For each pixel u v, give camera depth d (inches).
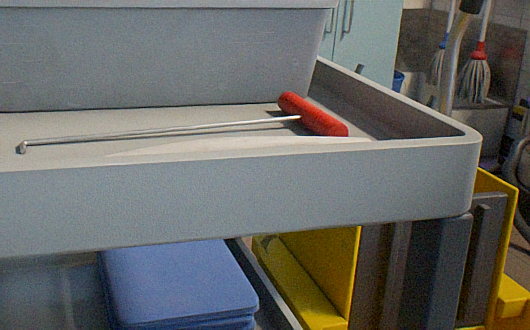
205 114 21.37
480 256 30.15
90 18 20.14
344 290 29.33
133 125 19.93
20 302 30.65
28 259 33.43
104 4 19.81
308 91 24.90
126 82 21.25
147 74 21.34
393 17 91.24
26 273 33.15
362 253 28.89
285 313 28.68
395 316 30.32
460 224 16.82
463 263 17.18
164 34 20.97
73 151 17.51
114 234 14.09
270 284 30.95
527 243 73.58
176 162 14.05
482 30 102.14
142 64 21.16
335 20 88.95
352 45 90.62
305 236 33.34
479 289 31.31
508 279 33.21
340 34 89.69
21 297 31.05
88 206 13.76
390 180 15.68
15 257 13.67
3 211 13.29
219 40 21.56
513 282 32.94
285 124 20.65
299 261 34.07
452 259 17.04
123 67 21.03
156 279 29.66
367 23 90.38
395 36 92.09
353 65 91.47
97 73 20.87
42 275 33.02
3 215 13.32
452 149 15.94
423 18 120.35
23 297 31.06
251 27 21.68
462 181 16.27
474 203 29.88
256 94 22.69
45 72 20.41
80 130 19.26
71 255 34.02
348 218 15.63
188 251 32.20
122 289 28.70
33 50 20.05
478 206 29.89
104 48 20.62
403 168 15.69
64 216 13.68
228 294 28.65
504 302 31.25
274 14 21.73
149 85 21.50
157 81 21.52
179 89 21.84
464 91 104.86
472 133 16.73
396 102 19.99
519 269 67.79
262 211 14.94
